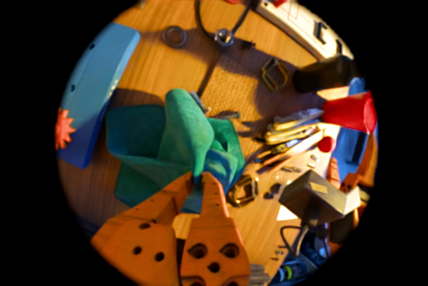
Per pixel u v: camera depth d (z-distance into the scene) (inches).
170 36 6.71
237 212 9.55
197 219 2.20
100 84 5.49
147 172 6.27
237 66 7.83
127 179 6.98
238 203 9.12
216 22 7.25
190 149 4.53
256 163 9.14
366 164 5.22
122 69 6.04
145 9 6.06
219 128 7.38
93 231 6.32
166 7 6.35
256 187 9.40
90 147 5.91
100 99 5.59
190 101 5.87
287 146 8.80
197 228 1.98
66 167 6.06
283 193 5.27
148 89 6.83
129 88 6.55
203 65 7.44
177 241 2.01
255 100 8.48
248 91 8.26
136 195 6.94
